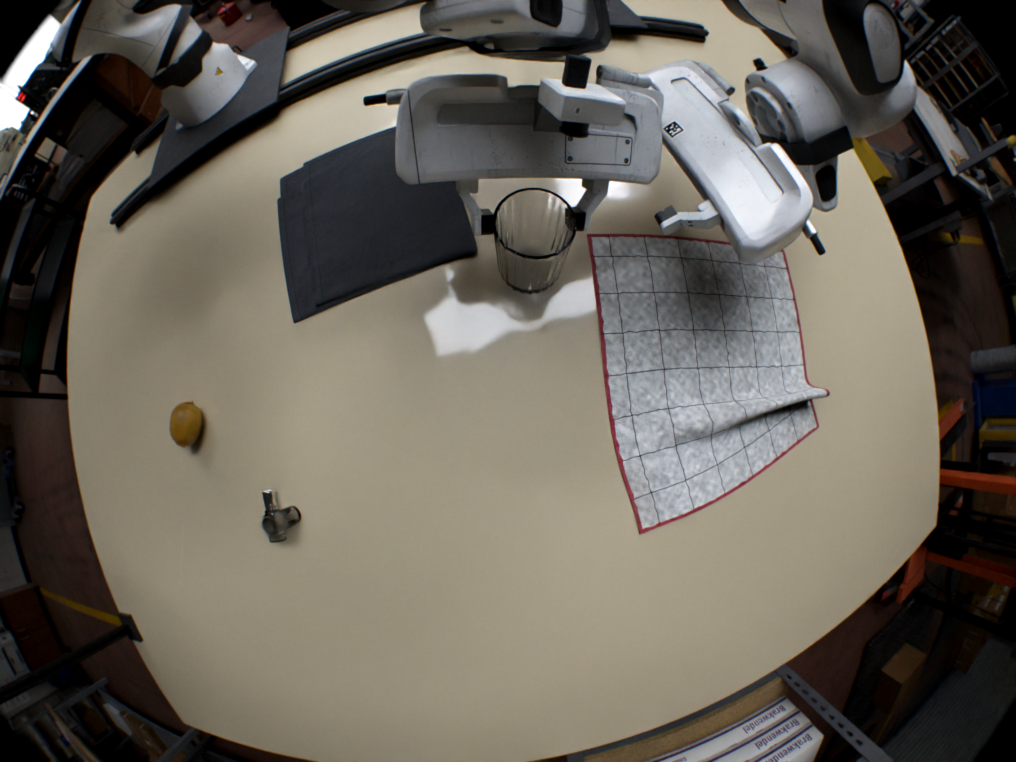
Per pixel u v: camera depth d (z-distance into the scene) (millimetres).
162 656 343
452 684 341
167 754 636
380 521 349
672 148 243
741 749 431
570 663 340
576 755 553
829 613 334
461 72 367
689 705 334
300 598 346
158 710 1034
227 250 362
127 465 355
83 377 362
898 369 345
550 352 352
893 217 1089
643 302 350
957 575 916
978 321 1055
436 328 354
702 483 343
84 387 361
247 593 347
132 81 632
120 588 348
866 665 940
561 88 131
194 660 343
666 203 357
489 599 344
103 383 360
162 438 355
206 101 305
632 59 366
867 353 347
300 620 345
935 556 759
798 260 353
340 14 347
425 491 349
